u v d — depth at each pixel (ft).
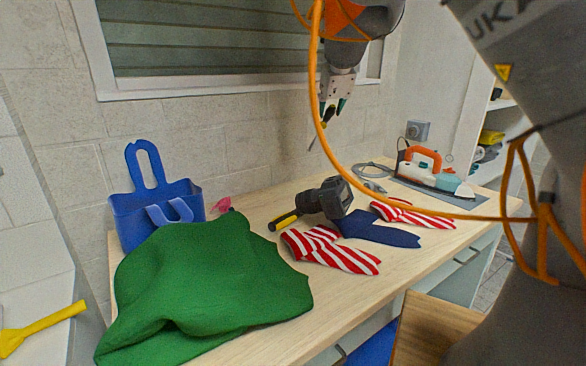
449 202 2.907
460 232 2.409
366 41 1.907
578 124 0.617
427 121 3.732
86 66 2.013
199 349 1.374
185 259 1.545
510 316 1.040
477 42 0.775
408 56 3.755
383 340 4.535
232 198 3.053
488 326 1.159
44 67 1.889
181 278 1.408
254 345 1.453
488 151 4.764
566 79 0.612
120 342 1.211
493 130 4.911
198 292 1.363
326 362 1.793
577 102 0.607
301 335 1.504
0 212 1.869
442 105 3.527
